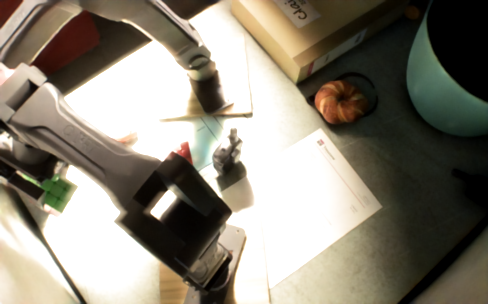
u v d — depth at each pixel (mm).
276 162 951
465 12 936
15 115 485
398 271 881
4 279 589
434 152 973
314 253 887
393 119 998
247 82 1002
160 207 914
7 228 752
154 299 851
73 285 913
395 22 1092
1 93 499
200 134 972
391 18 1058
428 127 993
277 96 1009
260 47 1053
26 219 913
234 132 820
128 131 943
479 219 922
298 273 875
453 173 934
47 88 496
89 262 871
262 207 917
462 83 1019
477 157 971
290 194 928
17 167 639
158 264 874
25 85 503
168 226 477
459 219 921
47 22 618
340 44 987
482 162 968
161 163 441
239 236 873
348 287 868
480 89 1027
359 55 1054
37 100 491
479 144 983
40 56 1745
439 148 976
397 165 960
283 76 1028
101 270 867
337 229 905
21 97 501
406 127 992
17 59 647
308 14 1001
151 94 1003
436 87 820
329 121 969
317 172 946
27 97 505
